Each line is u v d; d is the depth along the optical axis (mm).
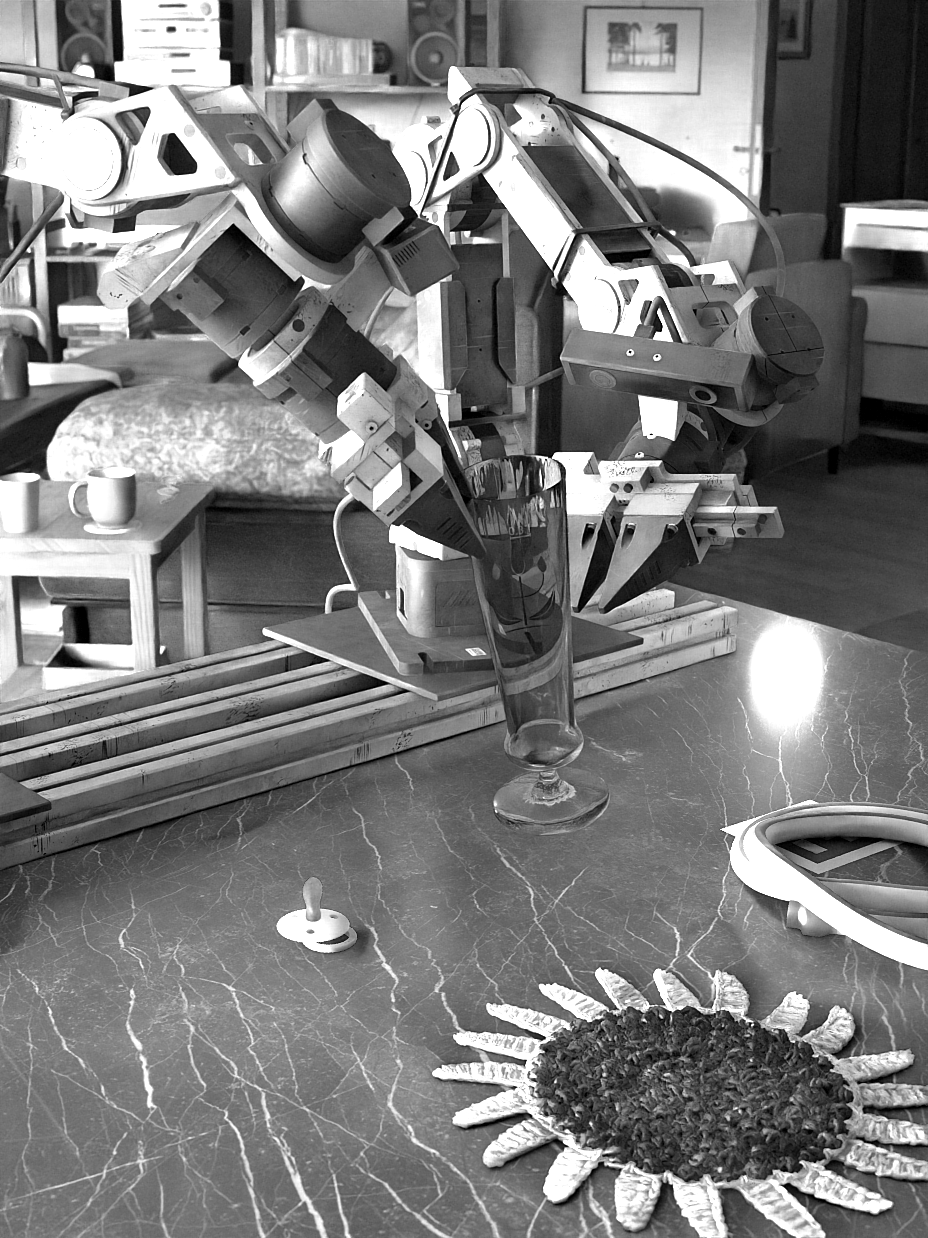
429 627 1437
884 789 1281
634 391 1137
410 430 919
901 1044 933
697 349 1110
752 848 1090
